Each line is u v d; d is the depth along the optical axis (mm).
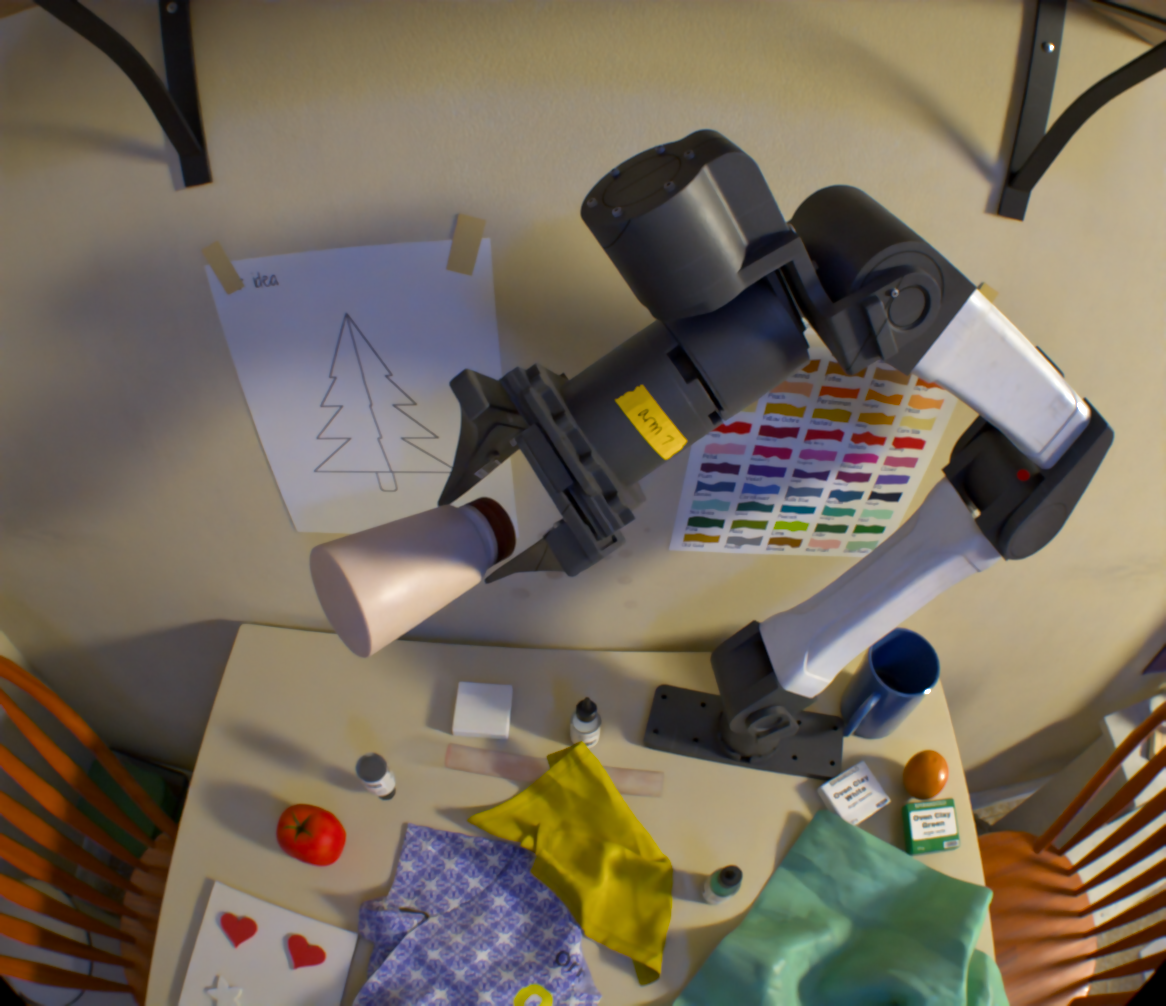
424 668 678
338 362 483
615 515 281
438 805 568
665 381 288
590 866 506
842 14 302
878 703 573
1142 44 257
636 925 485
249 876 492
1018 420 344
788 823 555
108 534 639
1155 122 295
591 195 266
